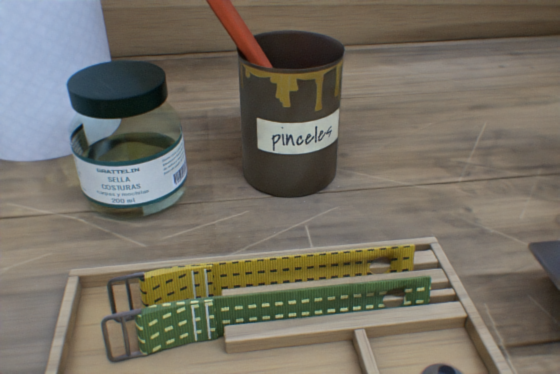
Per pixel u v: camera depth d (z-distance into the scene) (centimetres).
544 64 61.9
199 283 31.1
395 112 52.3
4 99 42.0
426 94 55.5
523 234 37.7
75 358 28.7
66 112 44.1
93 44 44.1
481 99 54.6
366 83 57.8
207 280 31.1
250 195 41.4
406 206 40.3
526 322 31.4
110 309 31.5
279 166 39.6
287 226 38.4
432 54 64.3
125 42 62.4
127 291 30.0
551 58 63.3
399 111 52.5
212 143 47.6
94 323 30.6
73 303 30.6
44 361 29.2
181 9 61.2
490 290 33.4
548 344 30.1
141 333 28.1
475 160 45.4
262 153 39.6
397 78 58.8
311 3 62.8
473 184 42.6
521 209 40.0
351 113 52.2
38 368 28.9
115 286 32.9
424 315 29.8
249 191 41.8
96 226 38.4
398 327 29.5
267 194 41.5
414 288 30.3
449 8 65.3
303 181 40.4
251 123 38.9
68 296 30.8
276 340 28.8
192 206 40.3
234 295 29.1
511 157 45.7
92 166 36.1
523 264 35.3
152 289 30.3
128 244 36.9
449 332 30.1
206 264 31.0
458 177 43.3
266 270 31.6
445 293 31.1
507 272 34.7
